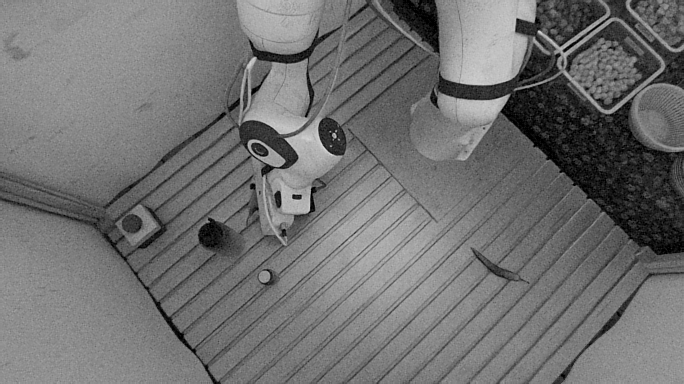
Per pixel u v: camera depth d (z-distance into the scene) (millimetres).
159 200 924
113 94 688
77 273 676
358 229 912
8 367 417
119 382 557
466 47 540
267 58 544
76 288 642
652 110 1457
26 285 539
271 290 876
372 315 865
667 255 842
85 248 769
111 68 640
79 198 833
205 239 728
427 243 904
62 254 675
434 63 1001
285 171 722
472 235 910
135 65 670
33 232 650
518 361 847
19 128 598
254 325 869
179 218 914
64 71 584
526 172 948
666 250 1934
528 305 872
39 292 554
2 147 602
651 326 762
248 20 468
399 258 896
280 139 646
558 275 889
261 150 660
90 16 544
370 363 841
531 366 841
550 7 1518
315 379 843
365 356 844
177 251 895
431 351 847
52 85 584
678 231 1392
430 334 856
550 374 837
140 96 738
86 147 731
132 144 827
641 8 1528
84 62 596
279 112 653
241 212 920
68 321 570
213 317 861
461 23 515
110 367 569
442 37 567
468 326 861
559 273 890
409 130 952
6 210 631
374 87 1000
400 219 930
